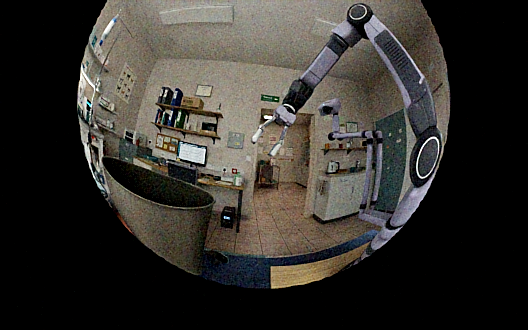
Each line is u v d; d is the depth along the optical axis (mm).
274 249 1032
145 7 1436
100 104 1079
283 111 371
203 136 2440
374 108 2868
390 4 1065
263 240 1267
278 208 2710
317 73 390
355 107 2923
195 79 2787
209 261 182
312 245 1044
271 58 2806
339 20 1720
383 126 2023
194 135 2426
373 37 239
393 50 194
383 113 2525
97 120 993
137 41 1964
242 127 2567
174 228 114
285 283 81
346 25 314
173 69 2820
